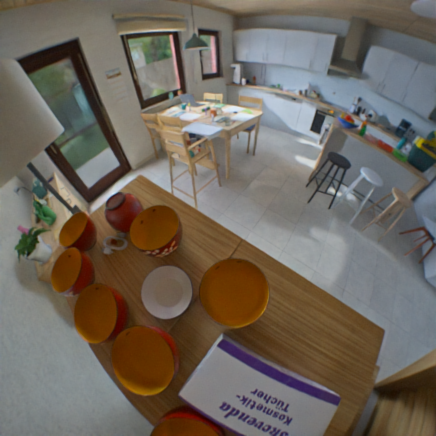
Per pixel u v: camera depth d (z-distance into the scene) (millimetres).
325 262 1356
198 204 1872
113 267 326
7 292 335
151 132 2134
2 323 232
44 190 1011
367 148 1243
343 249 1409
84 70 997
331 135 1483
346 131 1210
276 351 218
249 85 2607
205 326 254
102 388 410
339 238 1489
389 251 1300
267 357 213
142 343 221
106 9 622
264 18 1531
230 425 111
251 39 1876
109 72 1202
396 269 1157
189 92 2342
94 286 238
